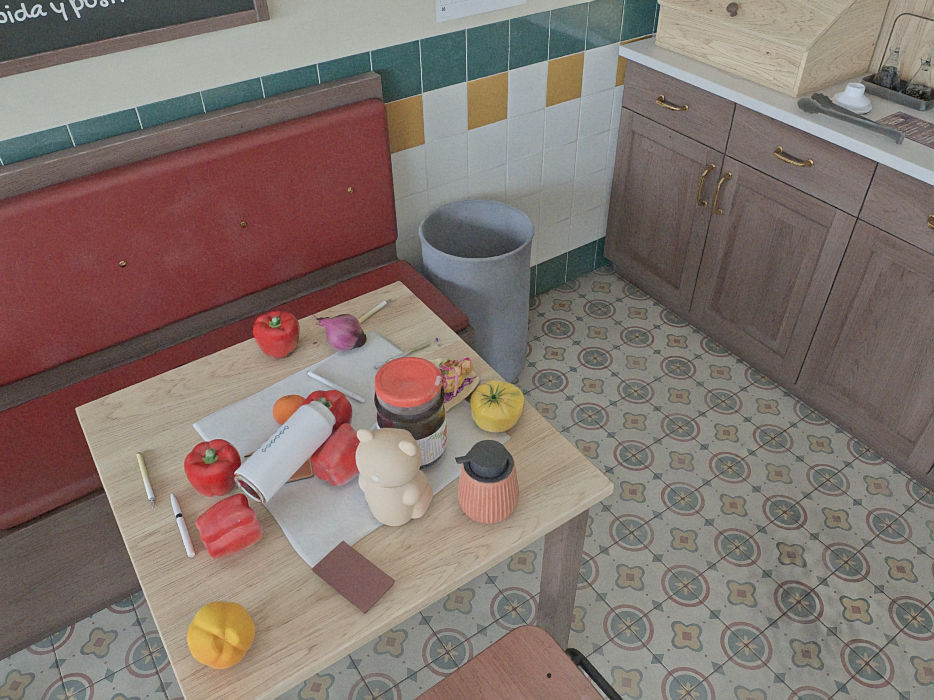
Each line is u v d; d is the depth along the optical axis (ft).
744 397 7.810
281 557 3.581
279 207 6.082
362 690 5.487
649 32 7.865
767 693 5.414
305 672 3.155
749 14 6.673
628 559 6.324
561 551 4.214
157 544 3.643
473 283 6.828
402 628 5.868
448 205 7.390
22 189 5.033
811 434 7.390
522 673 4.054
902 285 6.088
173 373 4.612
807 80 6.478
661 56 7.363
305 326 4.954
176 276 5.883
